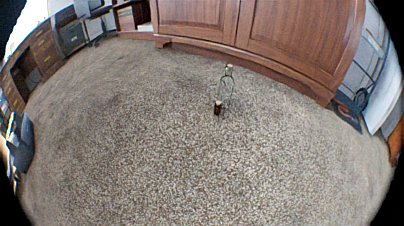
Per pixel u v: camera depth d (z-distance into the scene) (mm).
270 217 204
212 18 492
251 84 533
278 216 202
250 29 445
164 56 711
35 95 539
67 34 829
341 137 332
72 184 212
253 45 488
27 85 526
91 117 394
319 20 242
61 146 287
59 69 842
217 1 419
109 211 201
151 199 241
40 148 241
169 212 228
